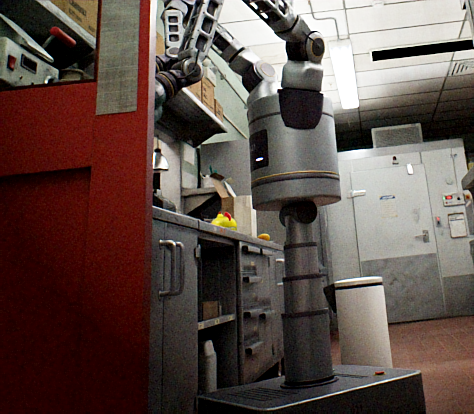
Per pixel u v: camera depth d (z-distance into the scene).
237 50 2.551
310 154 2.170
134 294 1.016
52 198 1.094
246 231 3.638
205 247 3.036
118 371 0.972
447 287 7.770
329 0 5.259
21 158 1.110
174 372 1.965
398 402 1.902
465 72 7.565
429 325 6.870
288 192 2.103
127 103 1.145
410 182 8.276
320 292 2.105
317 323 2.035
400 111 9.106
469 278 7.796
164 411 1.844
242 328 2.959
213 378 2.671
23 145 1.120
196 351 2.211
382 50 6.471
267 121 2.222
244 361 2.917
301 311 2.047
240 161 4.863
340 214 8.202
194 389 2.140
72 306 1.024
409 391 1.940
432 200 8.200
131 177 1.092
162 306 1.927
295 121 2.189
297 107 2.194
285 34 2.192
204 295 2.817
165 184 4.391
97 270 1.032
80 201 1.091
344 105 8.199
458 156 8.407
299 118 2.191
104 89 1.156
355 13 5.580
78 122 1.134
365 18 5.710
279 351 3.868
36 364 0.991
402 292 7.748
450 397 2.924
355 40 6.203
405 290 7.755
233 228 3.395
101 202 1.076
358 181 8.324
